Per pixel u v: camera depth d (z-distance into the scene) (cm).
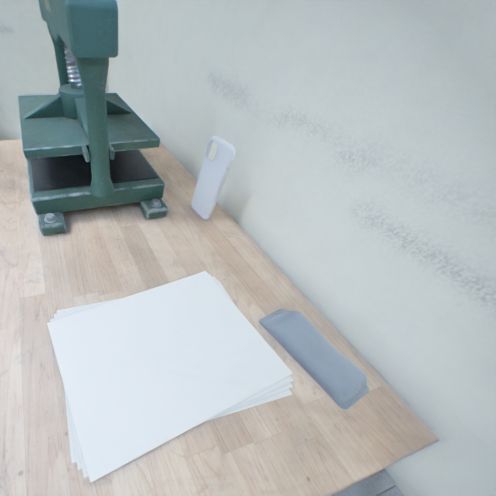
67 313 34.0
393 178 25.7
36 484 22.6
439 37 20.7
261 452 24.9
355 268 31.3
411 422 27.2
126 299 35.4
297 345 30.9
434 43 21.1
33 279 38.0
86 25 24.6
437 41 20.9
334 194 31.6
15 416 26.0
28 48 98.8
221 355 30.6
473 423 24.3
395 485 31.8
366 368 31.0
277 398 28.2
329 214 32.8
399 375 29.5
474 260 21.8
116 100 54.2
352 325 33.4
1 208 49.4
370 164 27.3
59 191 43.2
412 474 30.6
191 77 54.2
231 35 41.2
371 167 27.3
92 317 33.3
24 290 36.6
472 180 20.9
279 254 42.5
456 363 24.5
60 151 38.5
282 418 26.9
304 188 35.3
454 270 23.1
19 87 107.9
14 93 109.1
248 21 37.6
